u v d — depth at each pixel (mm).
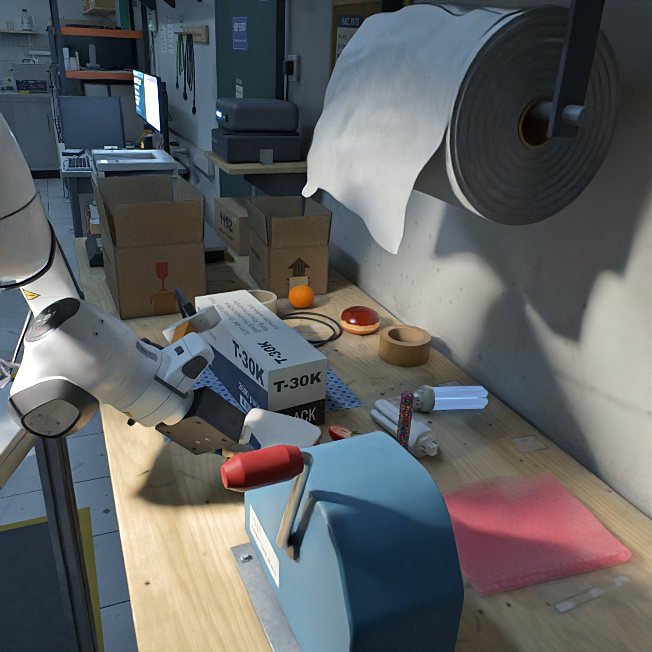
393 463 584
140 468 912
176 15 3479
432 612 536
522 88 710
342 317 1378
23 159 588
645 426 868
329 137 933
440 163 737
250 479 470
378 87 839
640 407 872
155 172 3189
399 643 533
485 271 1161
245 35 2341
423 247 1354
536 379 1067
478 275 1183
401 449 608
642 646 670
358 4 1474
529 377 1083
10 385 1056
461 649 657
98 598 1764
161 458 936
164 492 865
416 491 556
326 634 559
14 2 6639
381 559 520
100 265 1724
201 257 1411
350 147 870
